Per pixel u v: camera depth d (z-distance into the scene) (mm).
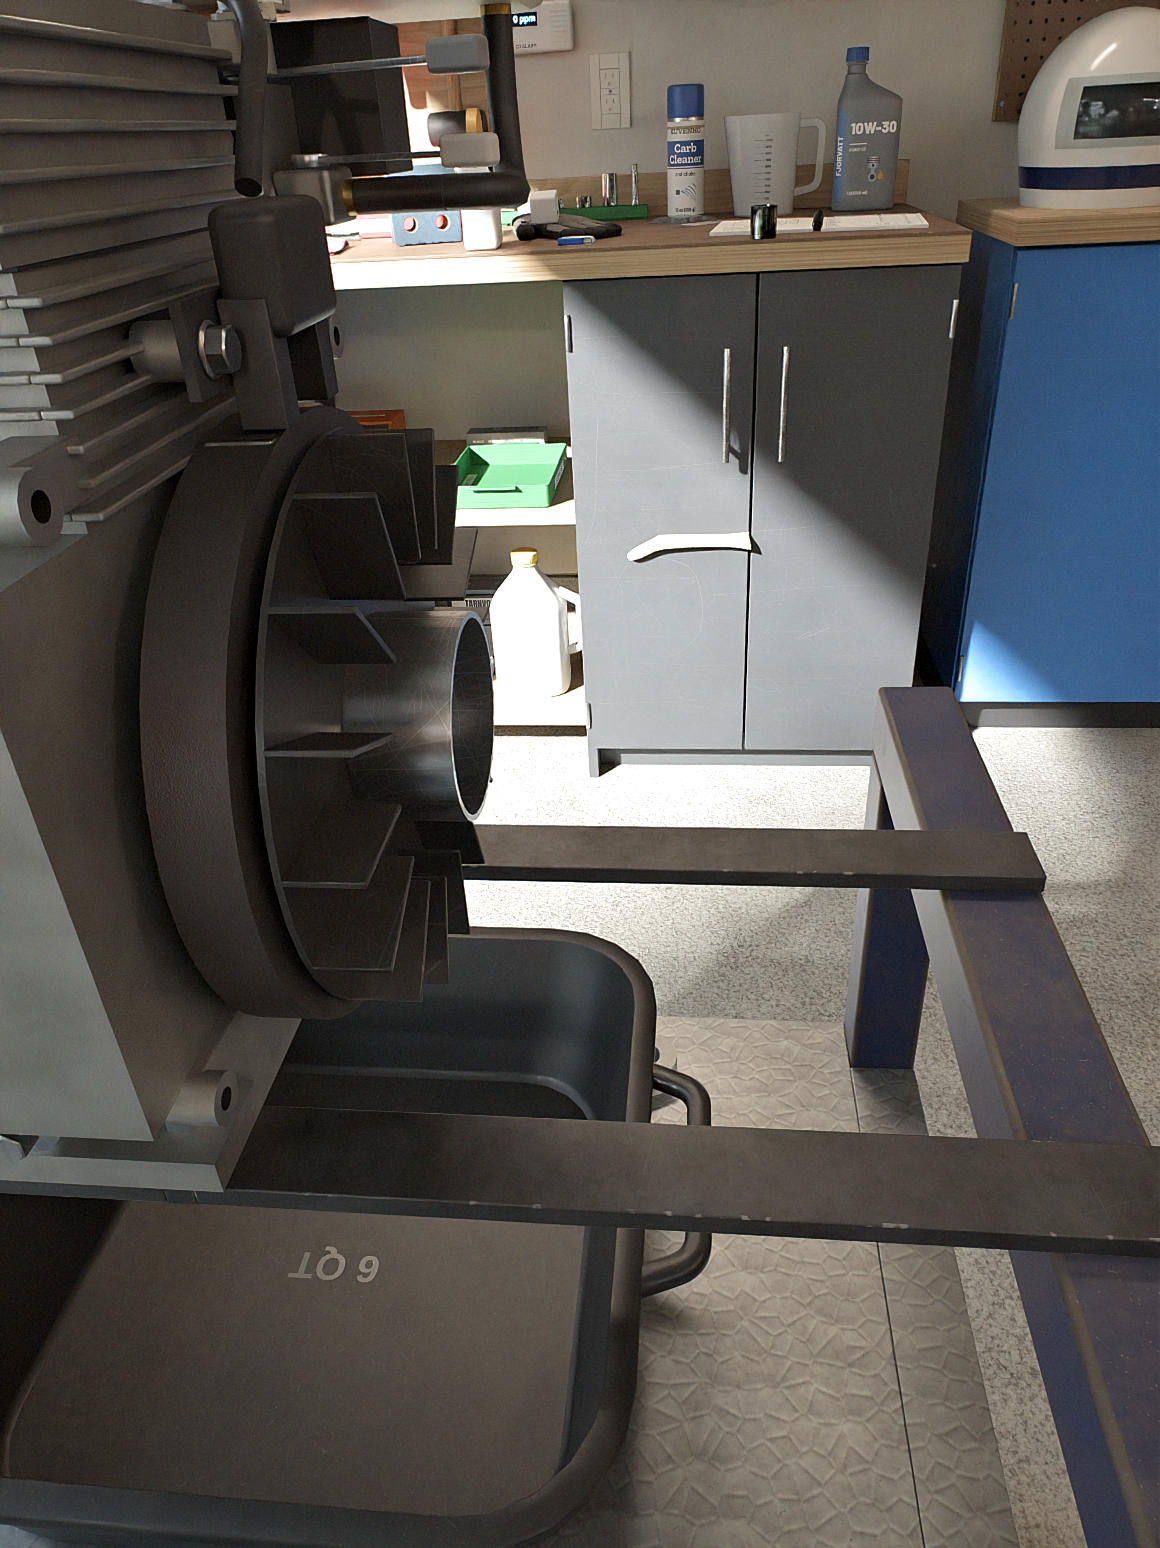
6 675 214
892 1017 658
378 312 2134
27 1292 539
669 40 1856
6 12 209
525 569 1938
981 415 1794
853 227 1525
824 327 1545
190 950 274
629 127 1925
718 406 1616
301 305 267
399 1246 583
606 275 1523
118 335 254
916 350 1548
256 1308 557
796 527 1699
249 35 283
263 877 269
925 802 486
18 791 220
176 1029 285
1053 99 1615
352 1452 493
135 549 262
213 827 253
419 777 311
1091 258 1598
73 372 223
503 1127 329
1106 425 1716
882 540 1696
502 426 2225
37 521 207
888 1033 665
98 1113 270
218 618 249
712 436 1640
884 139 1768
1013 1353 1038
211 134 297
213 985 286
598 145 1948
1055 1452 960
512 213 1933
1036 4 1760
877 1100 658
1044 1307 299
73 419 224
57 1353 541
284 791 266
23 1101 270
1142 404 1694
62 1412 515
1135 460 1738
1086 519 1795
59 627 231
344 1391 517
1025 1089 342
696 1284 560
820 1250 573
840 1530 459
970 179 1917
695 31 1846
